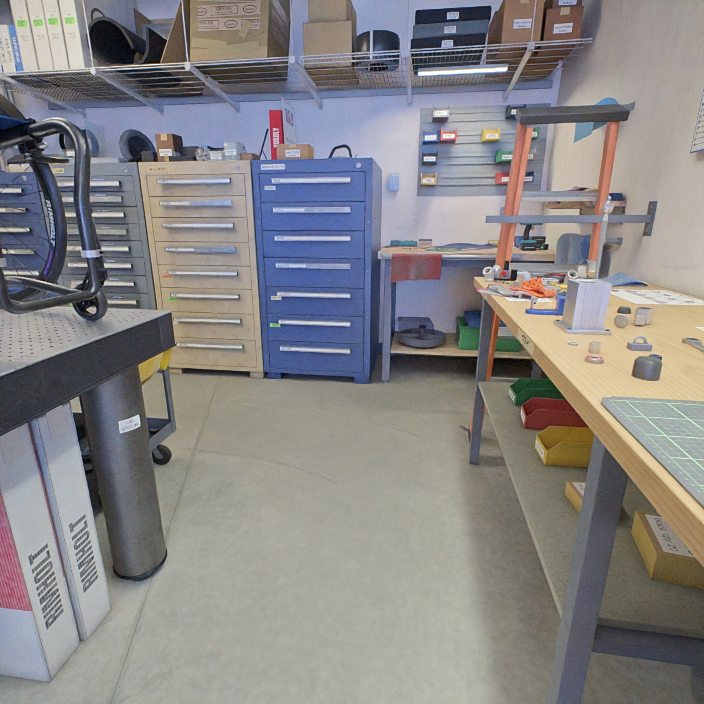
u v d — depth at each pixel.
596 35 2.353
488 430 2.373
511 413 1.592
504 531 1.607
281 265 2.834
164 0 3.185
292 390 2.930
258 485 1.886
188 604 1.306
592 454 0.676
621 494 0.654
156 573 1.420
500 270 1.791
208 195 2.805
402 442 2.246
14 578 0.998
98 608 1.233
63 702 1.045
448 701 1.044
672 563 0.841
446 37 2.413
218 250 2.873
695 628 0.759
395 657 1.147
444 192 3.259
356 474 1.965
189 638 1.201
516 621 1.249
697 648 0.743
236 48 2.584
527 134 1.685
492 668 1.120
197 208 2.840
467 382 3.069
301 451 2.160
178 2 3.174
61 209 1.140
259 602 1.312
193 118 3.389
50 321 1.155
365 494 1.823
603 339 0.899
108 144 3.550
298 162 2.660
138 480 1.275
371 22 3.024
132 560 1.326
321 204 2.712
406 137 3.196
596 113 1.614
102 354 1.016
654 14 1.761
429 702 1.041
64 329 1.071
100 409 1.178
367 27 3.036
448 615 1.268
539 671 1.113
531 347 0.901
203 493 1.832
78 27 2.681
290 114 2.987
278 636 1.205
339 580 1.391
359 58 2.624
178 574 1.416
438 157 3.198
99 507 1.746
